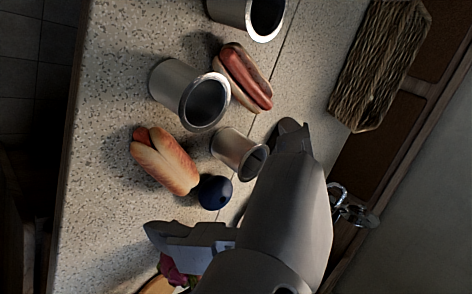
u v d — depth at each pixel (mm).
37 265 688
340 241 1346
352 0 485
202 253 171
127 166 321
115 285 410
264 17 292
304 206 150
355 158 1251
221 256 135
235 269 122
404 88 1135
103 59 245
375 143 1195
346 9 486
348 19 507
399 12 489
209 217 503
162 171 309
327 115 652
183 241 178
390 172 1186
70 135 261
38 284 694
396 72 659
